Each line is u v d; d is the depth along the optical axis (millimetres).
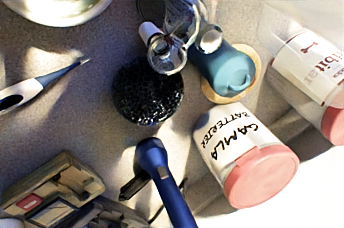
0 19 236
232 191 323
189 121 387
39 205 349
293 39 356
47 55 267
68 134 327
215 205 453
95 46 278
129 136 363
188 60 328
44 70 274
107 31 274
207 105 382
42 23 227
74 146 340
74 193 362
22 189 324
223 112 370
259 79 389
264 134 337
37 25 248
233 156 327
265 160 310
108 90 312
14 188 331
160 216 476
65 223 392
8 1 210
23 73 268
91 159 362
